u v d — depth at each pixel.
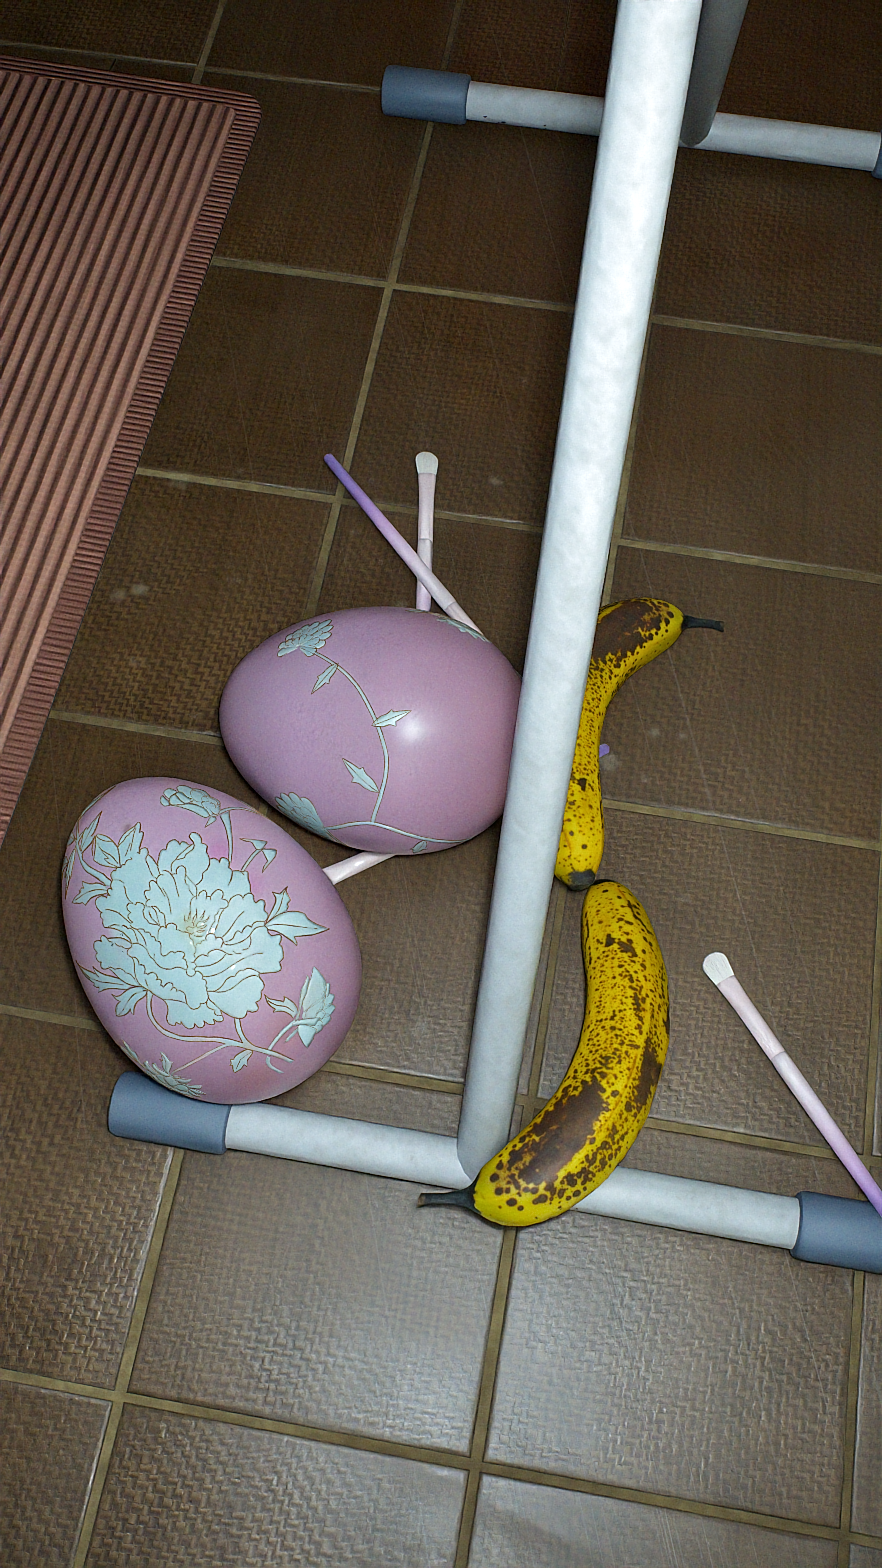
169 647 0.758
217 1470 0.603
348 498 0.796
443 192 0.883
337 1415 0.612
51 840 0.715
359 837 0.648
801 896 0.703
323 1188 0.648
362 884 0.706
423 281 0.855
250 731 0.650
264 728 0.643
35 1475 0.602
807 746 0.735
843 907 0.701
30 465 0.798
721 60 0.734
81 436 0.806
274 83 0.920
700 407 0.819
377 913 0.700
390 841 0.646
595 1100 0.606
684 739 0.737
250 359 0.833
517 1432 0.609
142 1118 0.633
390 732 0.616
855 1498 0.599
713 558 0.781
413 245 0.866
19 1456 0.605
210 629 0.762
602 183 0.401
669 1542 0.592
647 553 0.781
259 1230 0.641
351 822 0.639
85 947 0.590
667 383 0.826
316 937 0.594
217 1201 0.646
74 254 0.858
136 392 0.819
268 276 0.858
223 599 0.770
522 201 0.881
